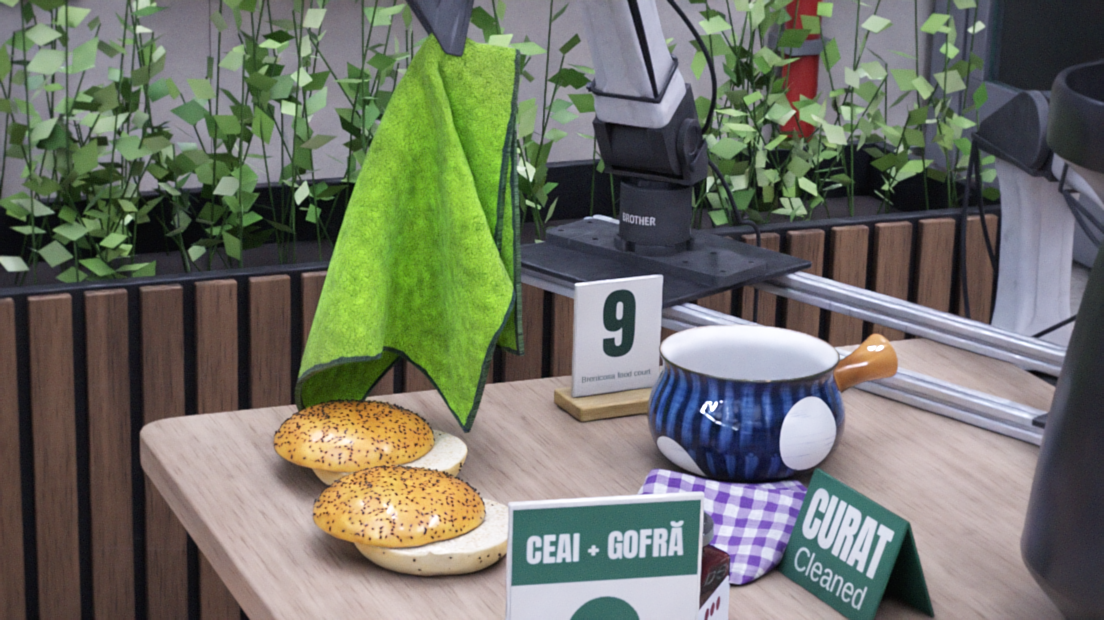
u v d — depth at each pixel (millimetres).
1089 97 1475
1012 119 2037
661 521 1306
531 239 2633
